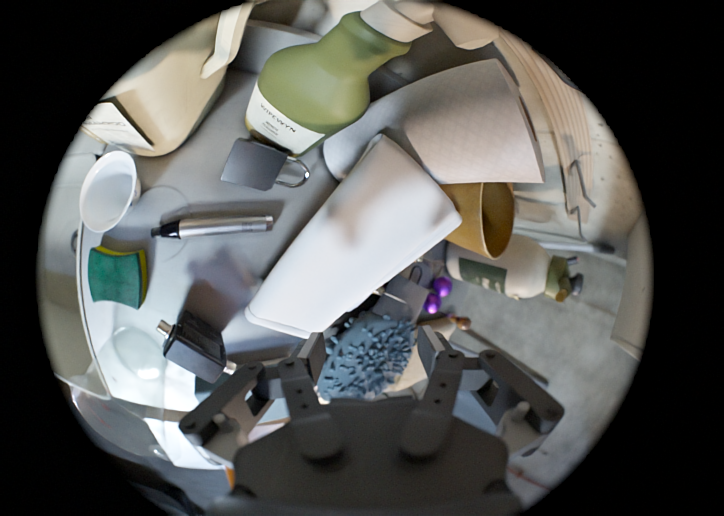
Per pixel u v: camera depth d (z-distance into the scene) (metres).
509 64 0.065
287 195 0.244
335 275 0.209
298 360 0.099
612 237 0.199
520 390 0.051
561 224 0.361
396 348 0.343
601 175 0.105
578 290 0.202
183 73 0.052
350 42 0.052
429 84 0.101
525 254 0.278
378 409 0.063
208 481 1.234
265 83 0.098
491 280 0.343
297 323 0.242
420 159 0.155
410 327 0.352
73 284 0.239
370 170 0.144
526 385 0.052
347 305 0.234
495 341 0.690
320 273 0.201
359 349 0.304
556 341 0.465
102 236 0.128
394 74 0.153
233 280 0.240
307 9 0.052
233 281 0.240
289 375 0.086
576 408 0.278
